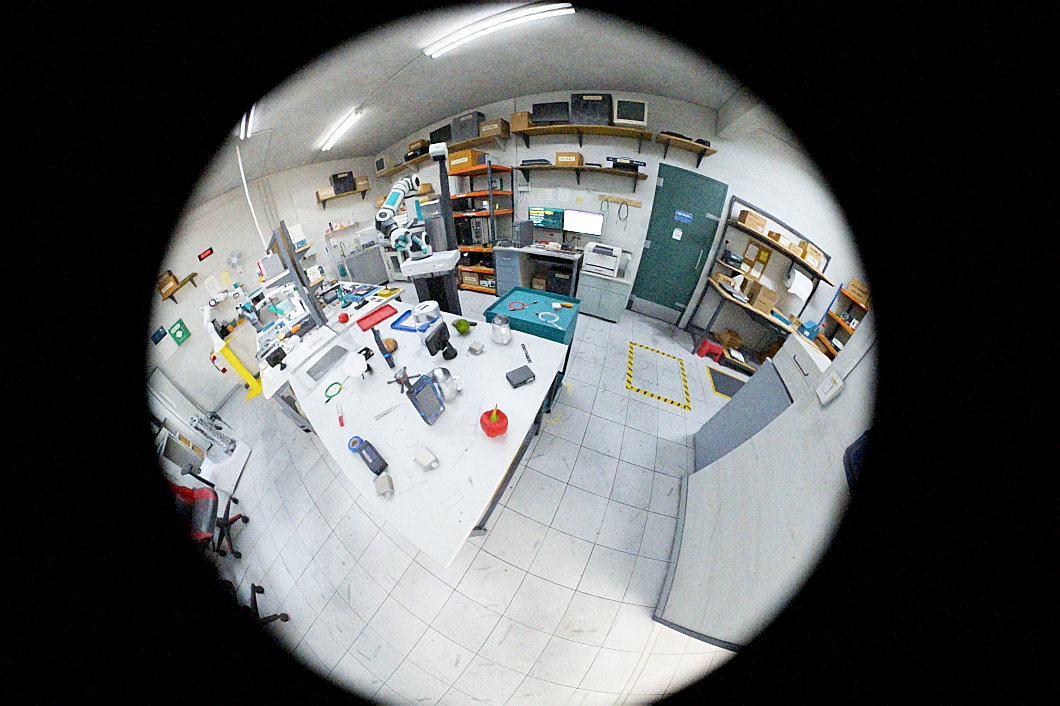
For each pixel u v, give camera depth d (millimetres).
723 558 382
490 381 747
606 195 1843
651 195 1589
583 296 2396
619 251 1951
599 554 817
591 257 2048
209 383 1131
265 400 1554
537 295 1284
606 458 1256
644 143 1197
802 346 401
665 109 775
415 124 1664
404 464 517
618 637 420
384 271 3638
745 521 394
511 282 2652
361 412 641
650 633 384
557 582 727
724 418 967
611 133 1240
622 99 805
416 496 453
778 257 1024
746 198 931
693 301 2103
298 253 839
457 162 1815
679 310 2294
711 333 2139
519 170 2017
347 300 1486
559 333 968
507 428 609
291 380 757
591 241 2328
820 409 224
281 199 1433
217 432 689
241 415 1328
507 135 1648
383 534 879
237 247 1126
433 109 1355
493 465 526
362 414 635
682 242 1744
